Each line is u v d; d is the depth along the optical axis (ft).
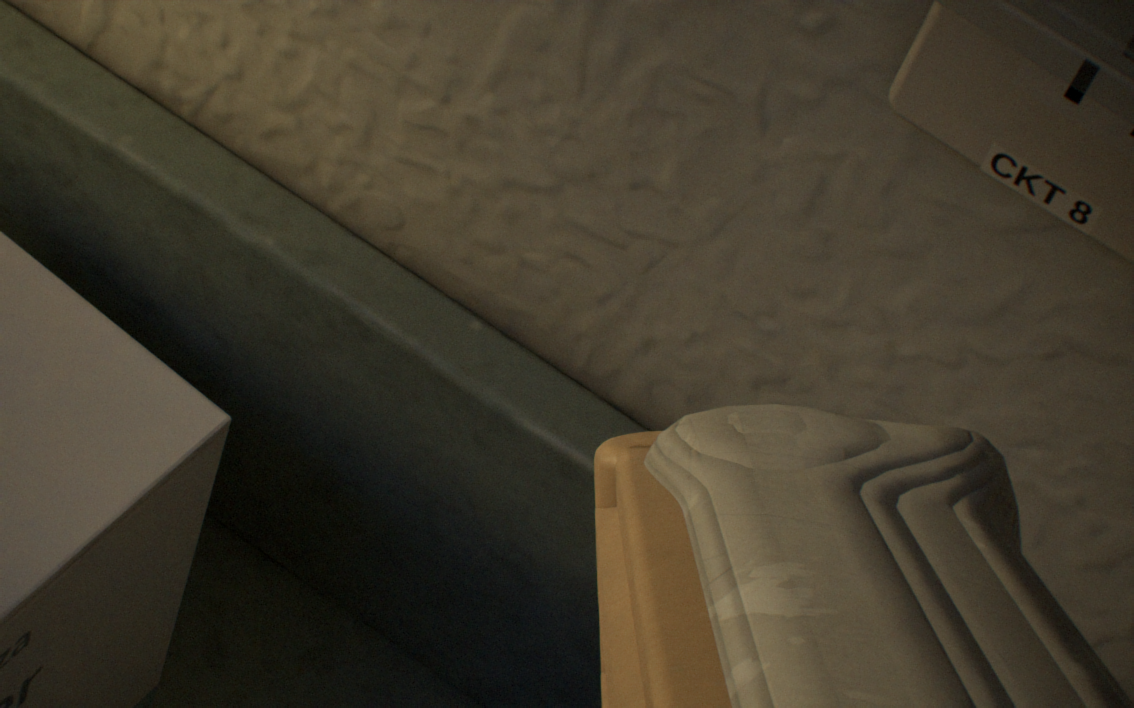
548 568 1.978
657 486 0.279
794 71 1.652
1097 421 1.691
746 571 0.233
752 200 1.737
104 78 1.986
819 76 1.643
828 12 1.609
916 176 1.650
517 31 1.758
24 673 1.756
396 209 1.931
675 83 1.711
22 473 1.717
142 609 1.882
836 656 0.204
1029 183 1.580
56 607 1.725
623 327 1.877
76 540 1.698
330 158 1.936
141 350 1.792
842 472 0.268
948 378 1.739
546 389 1.911
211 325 2.020
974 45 1.542
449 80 1.821
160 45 1.961
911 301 1.715
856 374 1.782
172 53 1.959
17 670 1.740
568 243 1.855
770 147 1.700
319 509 2.090
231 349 2.025
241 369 2.034
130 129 1.964
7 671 1.725
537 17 1.741
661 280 1.828
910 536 0.250
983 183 1.625
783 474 0.267
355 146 1.913
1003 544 0.256
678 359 1.867
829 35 1.619
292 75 1.903
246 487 2.126
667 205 1.781
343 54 1.862
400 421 1.967
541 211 1.850
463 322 1.929
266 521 2.140
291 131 1.941
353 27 1.840
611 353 1.900
